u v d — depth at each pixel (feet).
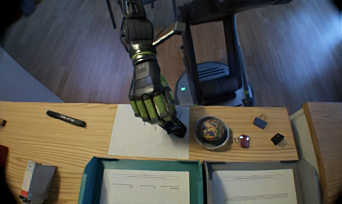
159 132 1.442
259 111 1.530
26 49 5.171
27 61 4.911
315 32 5.498
